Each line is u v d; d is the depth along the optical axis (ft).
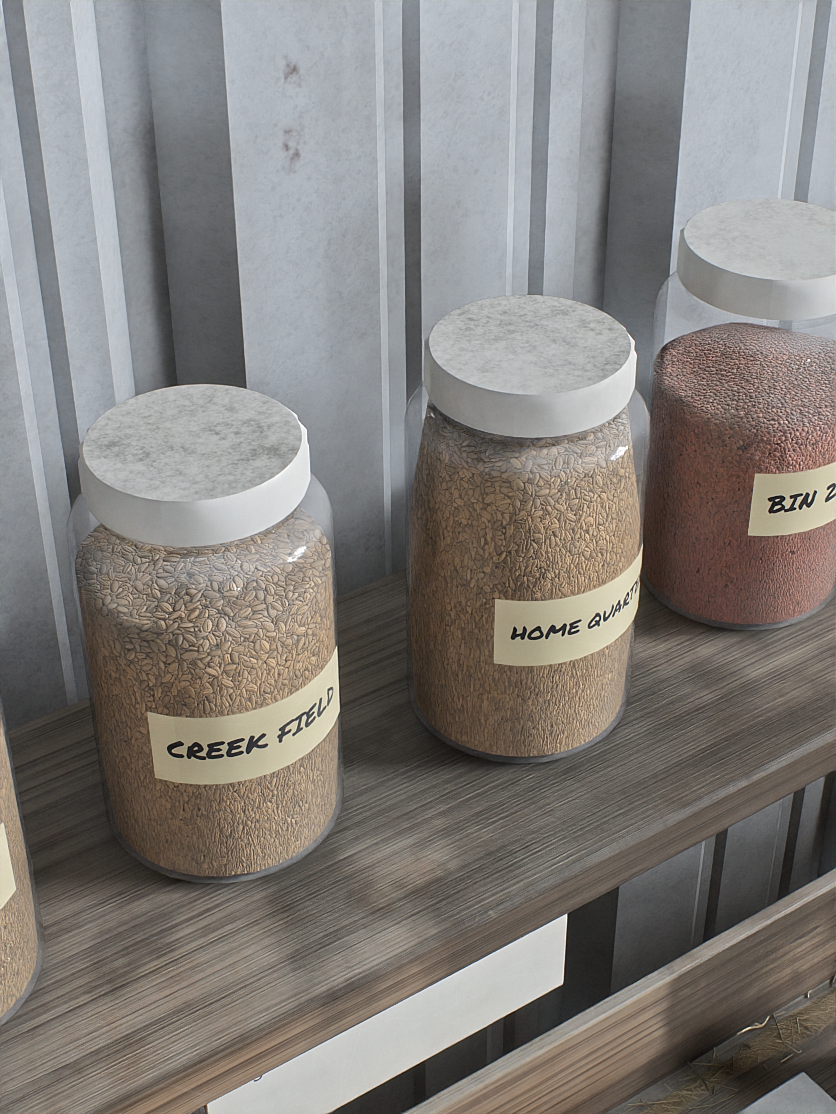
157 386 3.374
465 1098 3.516
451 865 2.334
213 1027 2.128
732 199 3.846
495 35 3.284
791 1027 4.035
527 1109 3.670
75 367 3.124
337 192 3.257
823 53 3.789
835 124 3.914
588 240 3.816
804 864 5.429
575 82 3.444
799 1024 4.042
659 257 3.834
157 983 2.181
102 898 2.292
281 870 2.329
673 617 2.738
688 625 2.723
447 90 3.284
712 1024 3.939
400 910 2.273
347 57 3.128
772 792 2.508
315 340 3.394
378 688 2.612
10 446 3.127
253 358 3.332
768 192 3.899
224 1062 2.109
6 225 2.934
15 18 2.763
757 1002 4.008
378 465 3.642
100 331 3.117
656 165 3.720
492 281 3.573
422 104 3.268
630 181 3.756
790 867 5.396
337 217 3.284
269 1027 2.134
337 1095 3.419
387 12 3.149
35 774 2.473
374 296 3.423
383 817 2.404
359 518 3.683
